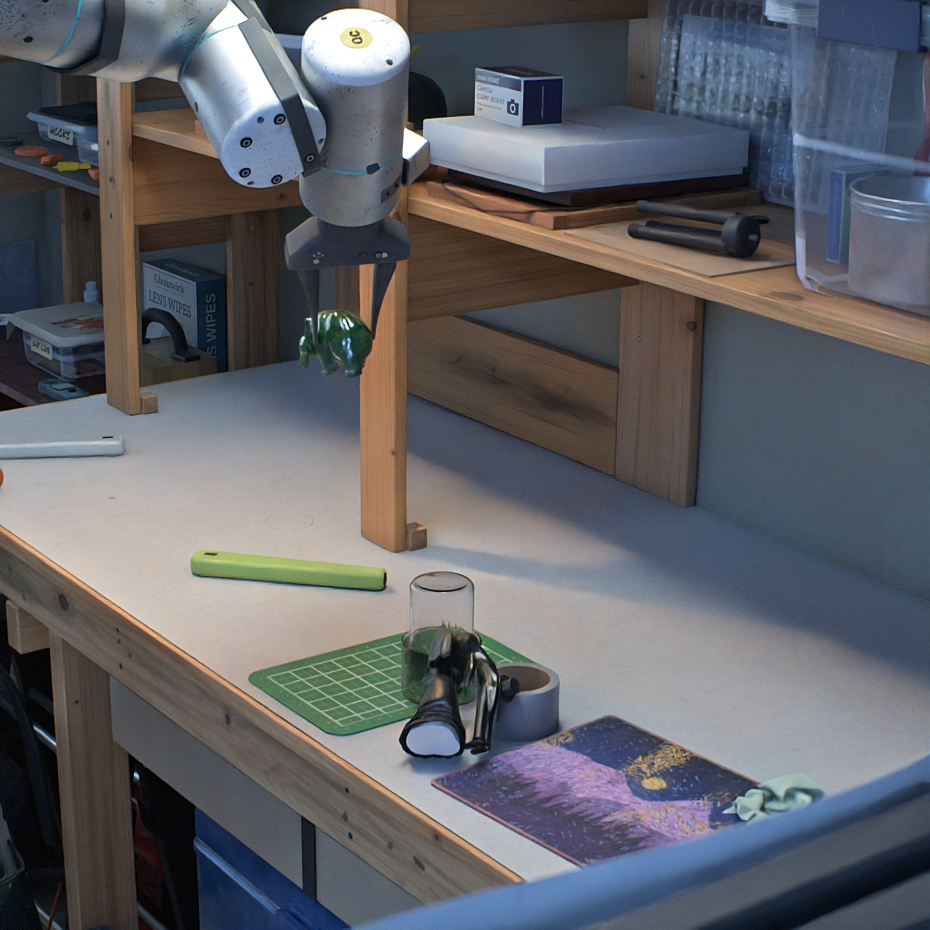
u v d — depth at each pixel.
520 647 2.217
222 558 2.397
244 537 2.530
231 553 2.413
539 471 2.785
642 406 2.680
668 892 0.444
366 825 1.979
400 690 2.103
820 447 2.457
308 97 1.864
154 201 2.973
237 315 3.354
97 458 2.819
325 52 1.857
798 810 0.458
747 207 2.333
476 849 1.792
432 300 2.456
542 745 1.983
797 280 1.988
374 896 2.082
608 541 2.530
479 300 2.497
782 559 2.476
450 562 2.457
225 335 3.595
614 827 1.825
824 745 1.991
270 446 2.877
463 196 2.316
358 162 1.924
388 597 2.350
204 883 2.465
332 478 2.748
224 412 3.030
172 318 3.389
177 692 2.267
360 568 2.372
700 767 1.939
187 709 2.254
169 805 2.903
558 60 2.732
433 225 2.429
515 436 2.933
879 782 0.472
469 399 2.993
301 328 3.383
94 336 3.584
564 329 2.820
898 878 0.442
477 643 2.015
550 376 2.829
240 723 2.156
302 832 2.176
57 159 3.430
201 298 3.477
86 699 2.653
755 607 2.330
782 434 2.506
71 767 2.665
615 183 2.248
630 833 1.814
